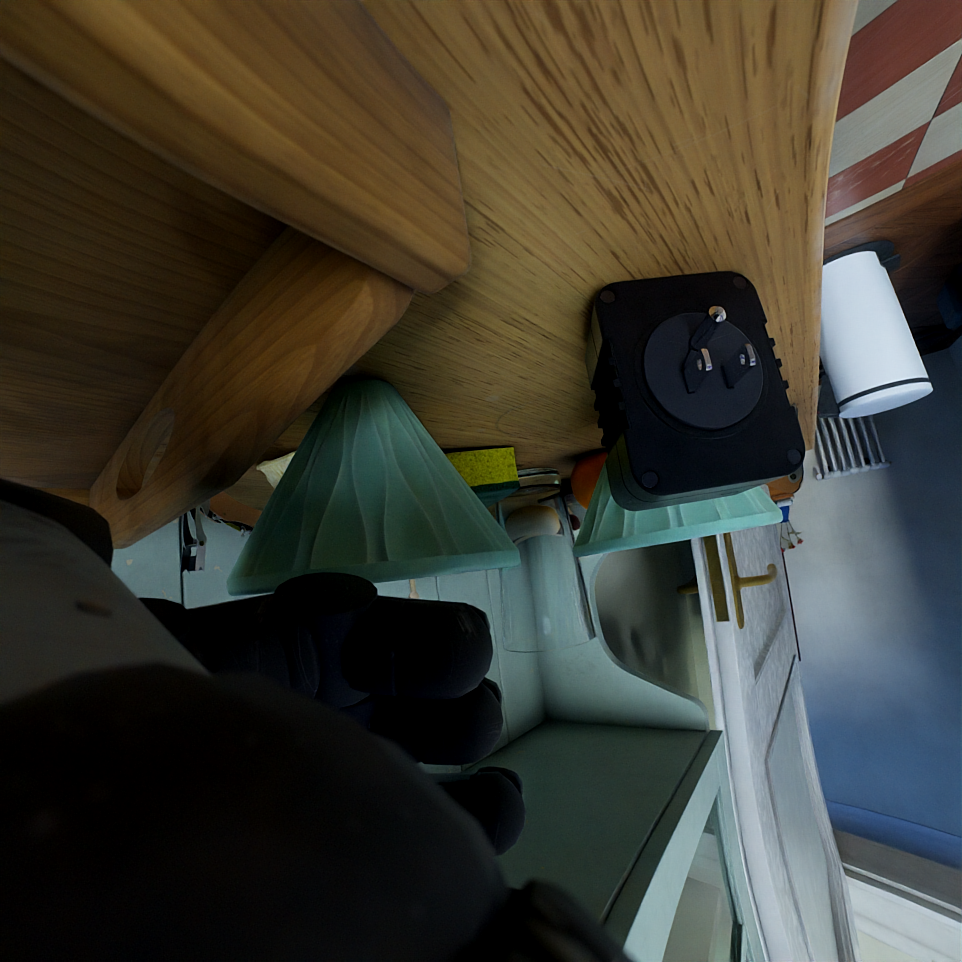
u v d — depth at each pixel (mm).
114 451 183
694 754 480
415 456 158
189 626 74
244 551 143
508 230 105
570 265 122
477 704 109
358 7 51
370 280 63
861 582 2603
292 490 147
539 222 103
